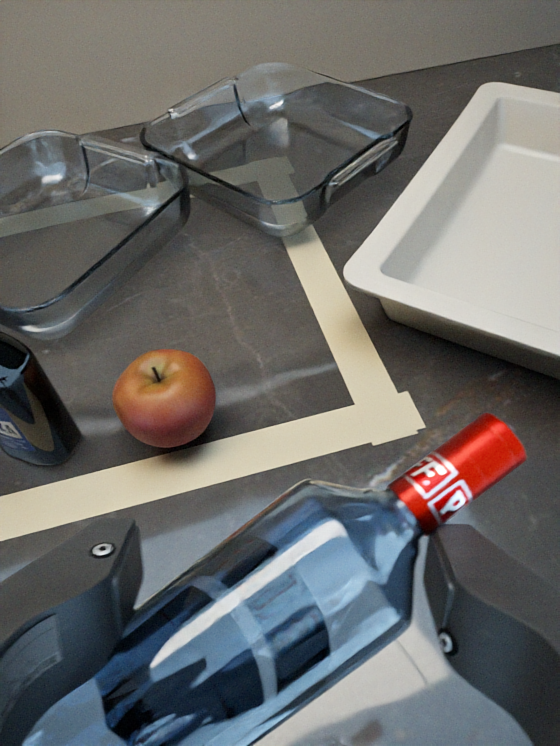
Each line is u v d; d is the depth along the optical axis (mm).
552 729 101
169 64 685
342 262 540
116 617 121
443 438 415
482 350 456
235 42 687
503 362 455
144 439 387
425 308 415
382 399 439
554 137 600
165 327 501
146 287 534
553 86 726
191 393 381
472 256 521
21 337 503
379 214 582
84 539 126
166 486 404
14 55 634
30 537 386
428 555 135
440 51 763
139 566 136
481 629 112
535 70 756
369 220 577
